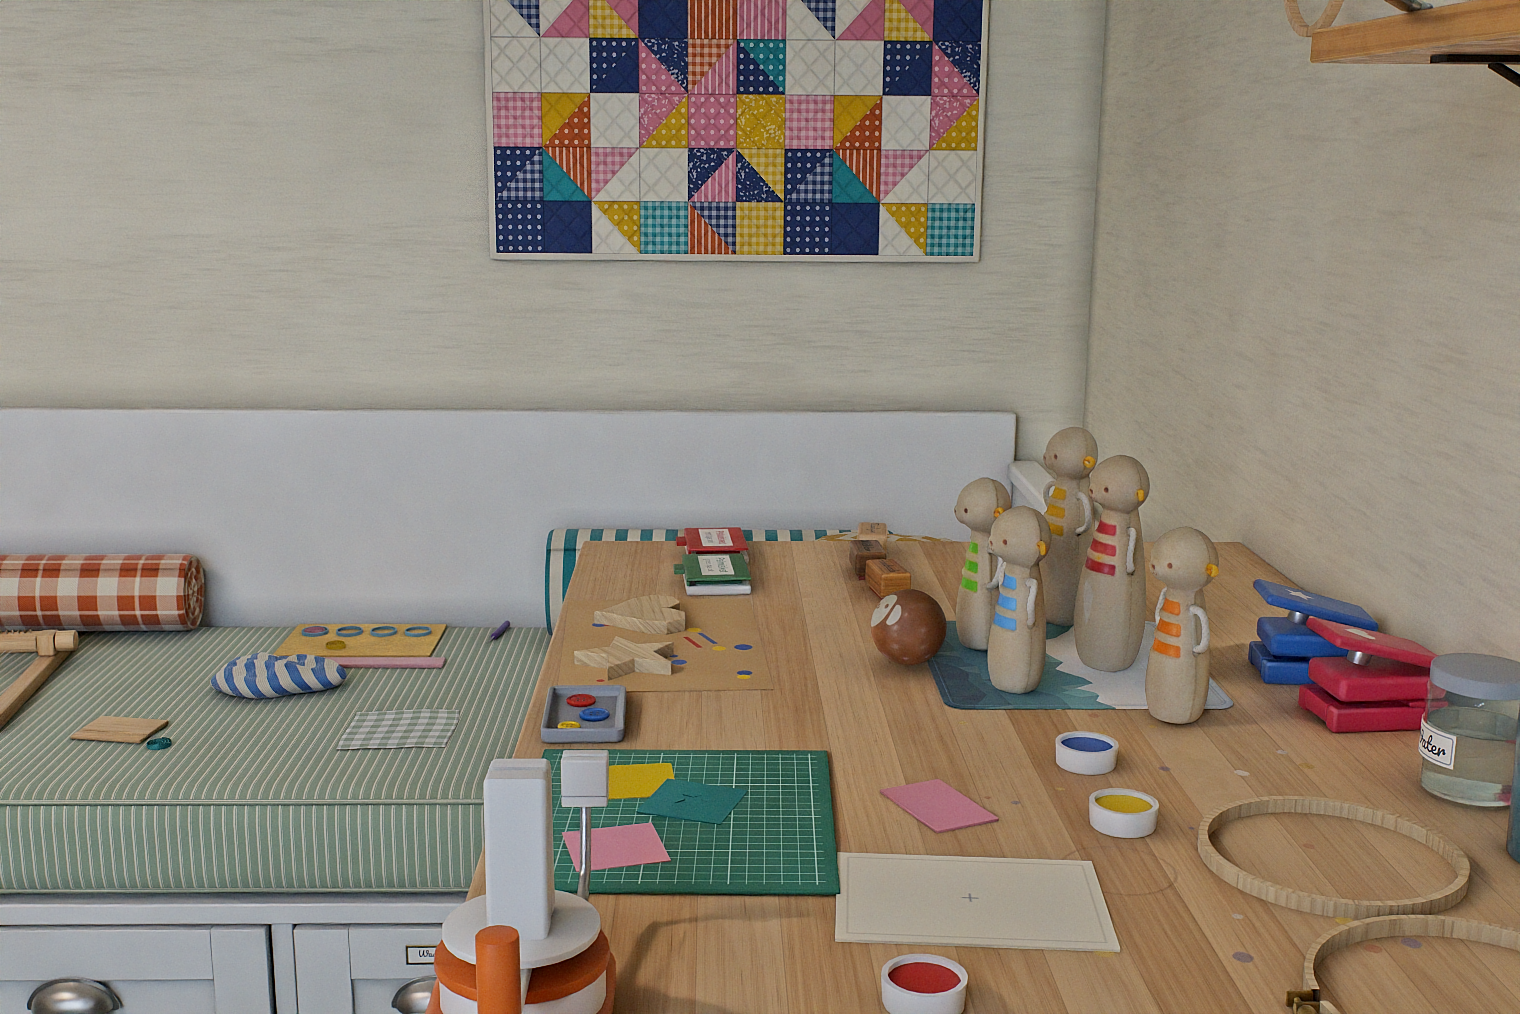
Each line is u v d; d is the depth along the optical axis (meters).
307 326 2.378
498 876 0.712
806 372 2.411
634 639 1.347
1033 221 2.369
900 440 2.394
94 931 1.801
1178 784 1.053
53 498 2.383
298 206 2.339
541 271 2.368
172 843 1.788
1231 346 1.741
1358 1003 0.785
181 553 2.407
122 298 2.363
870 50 2.293
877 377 2.415
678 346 2.398
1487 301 1.166
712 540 1.618
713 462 2.395
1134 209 2.143
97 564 2.314
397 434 2.374
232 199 2.334
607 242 2.345
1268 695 1.226
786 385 2.415
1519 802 0.935
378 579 2.423
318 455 2.378
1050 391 2.427
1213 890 0.903
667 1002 0.781
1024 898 0.887
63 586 2.297
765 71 2.296
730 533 1.649
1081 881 0.909
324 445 2.375
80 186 2.325
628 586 1.513
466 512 2.403
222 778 1.826
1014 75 2.321
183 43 2.284
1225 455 1.761
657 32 2.280
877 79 2.302
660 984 0.797
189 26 2.279
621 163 2.320
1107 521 1.251
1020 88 2.326
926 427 2.391
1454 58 0.899
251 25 2.281
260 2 2.274
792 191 2.335
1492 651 1.157
